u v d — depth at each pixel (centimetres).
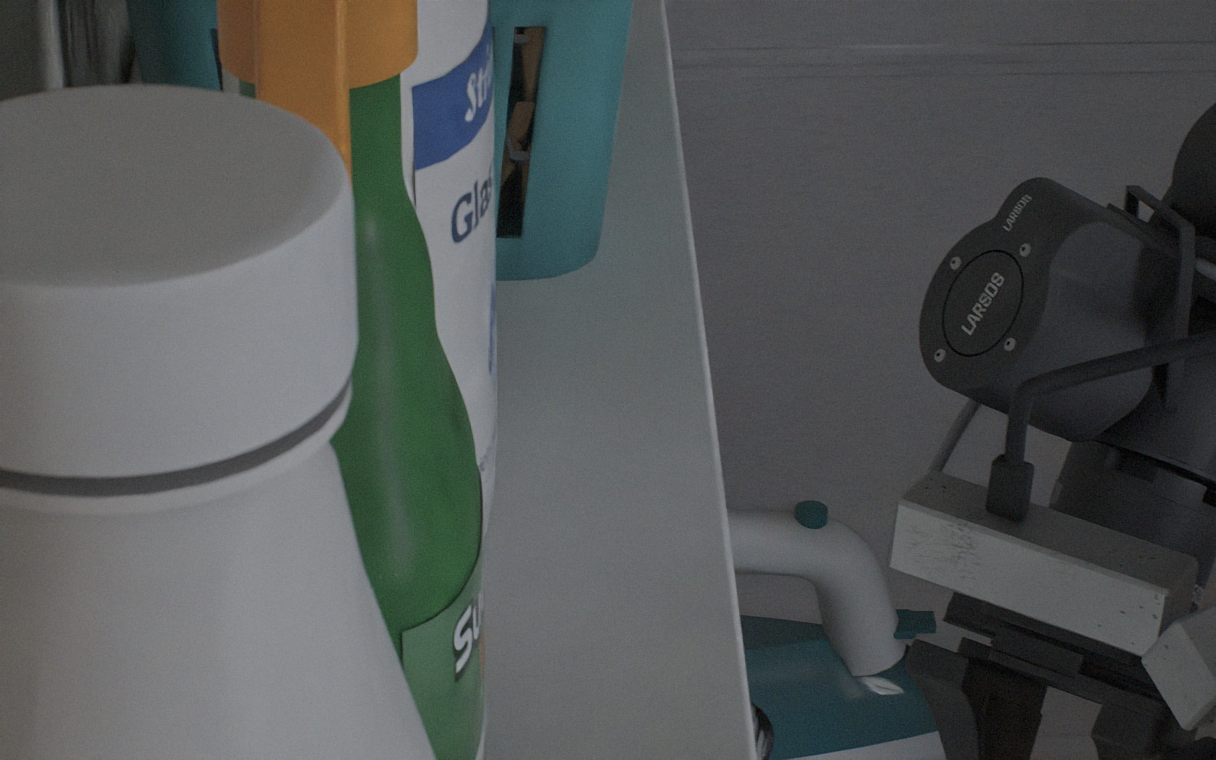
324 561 25.8
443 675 55.5
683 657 67.0
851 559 152.6
